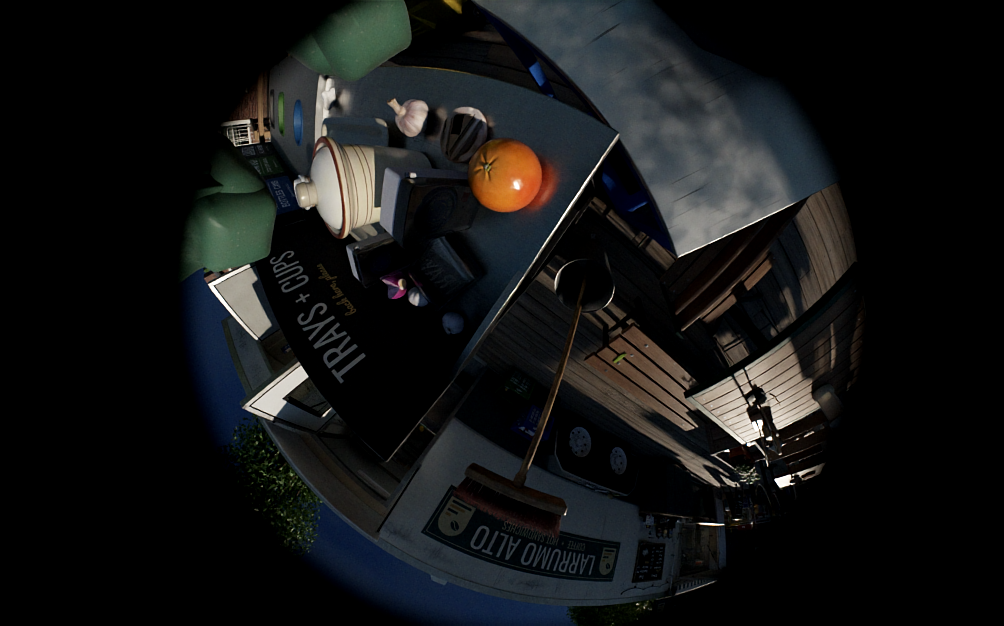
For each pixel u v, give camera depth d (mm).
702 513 1554
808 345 188
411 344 377
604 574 781
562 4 69
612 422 1891
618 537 1165
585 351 1489
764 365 287
